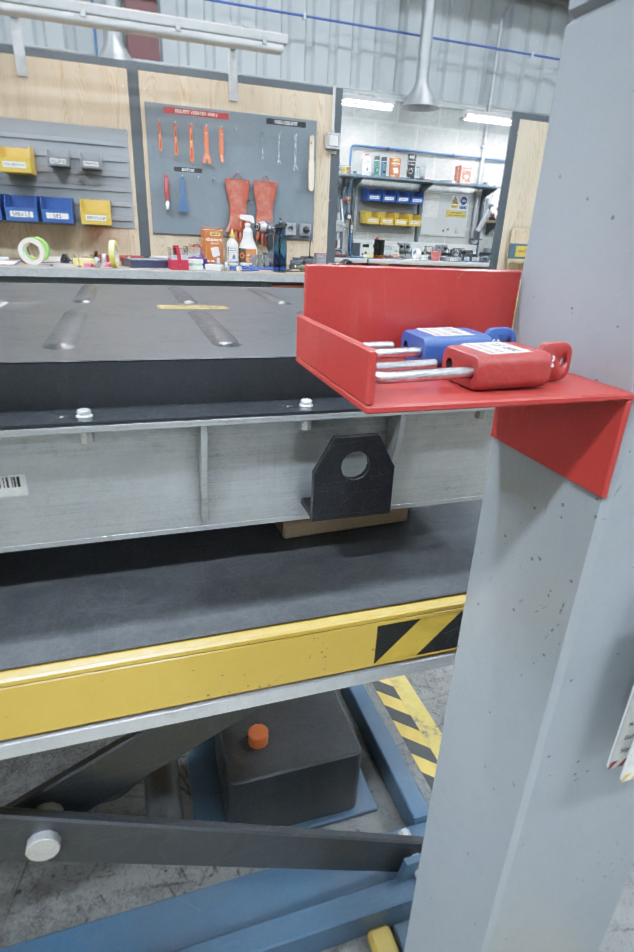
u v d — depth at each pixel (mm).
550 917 527
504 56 6248
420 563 674
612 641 389
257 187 3342
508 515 424
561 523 371
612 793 472
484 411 628
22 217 2904
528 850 465
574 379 333
